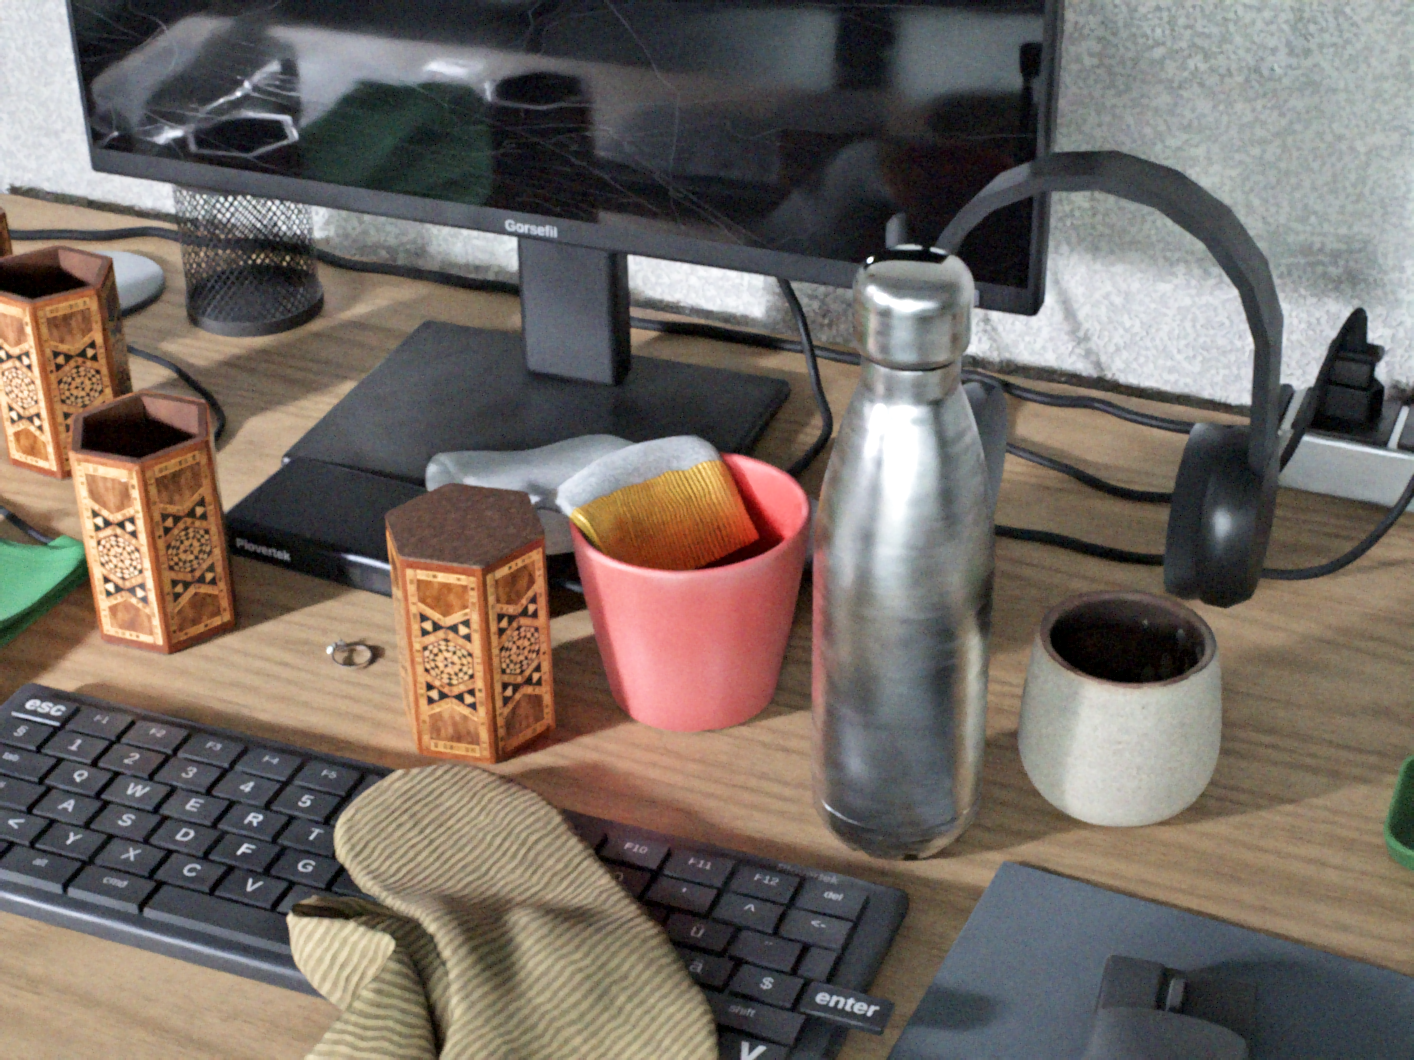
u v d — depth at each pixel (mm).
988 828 1032
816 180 1189
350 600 1187
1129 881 1002
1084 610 1046
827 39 1149
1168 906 988
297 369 1394
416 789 1022
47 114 1618
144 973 959
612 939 926
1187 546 1048
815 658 982
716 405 1328
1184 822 1035
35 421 1274
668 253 1241
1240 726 1093
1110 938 968
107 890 975
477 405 1331
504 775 1036
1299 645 1147
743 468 1112
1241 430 1057
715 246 1229
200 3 1265
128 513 1109
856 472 923
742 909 962
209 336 1430
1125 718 990
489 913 939
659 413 1321
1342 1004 934
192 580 1138
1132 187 998
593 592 1061
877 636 945
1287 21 1261
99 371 1270
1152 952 960
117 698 1119
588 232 1252
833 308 1455
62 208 1589
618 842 999
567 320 1329
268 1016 938
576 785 1060
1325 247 1315
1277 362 1032
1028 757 1031
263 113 1286
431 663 1051
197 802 1024
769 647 1076
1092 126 1332
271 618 1174
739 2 1156
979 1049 915
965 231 1038
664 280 1492
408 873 974
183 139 1313
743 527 1105
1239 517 1038
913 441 911
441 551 1028
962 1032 923
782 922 962
